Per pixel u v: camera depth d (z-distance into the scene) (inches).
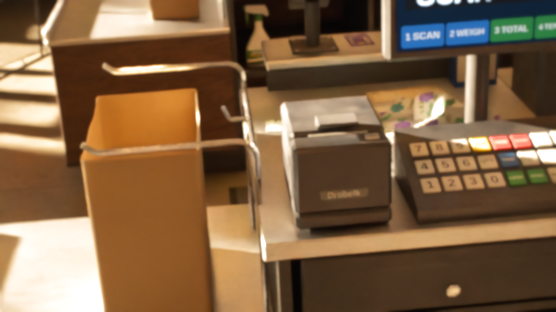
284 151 59.21
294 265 62.62
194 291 62.73
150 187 59.45
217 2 148.50
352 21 150.84
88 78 135.43
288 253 54.01
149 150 56.19
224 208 81.16
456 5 56.58
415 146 58.65
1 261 74.47
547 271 56.20
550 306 57.39
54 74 134.74
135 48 134.28
